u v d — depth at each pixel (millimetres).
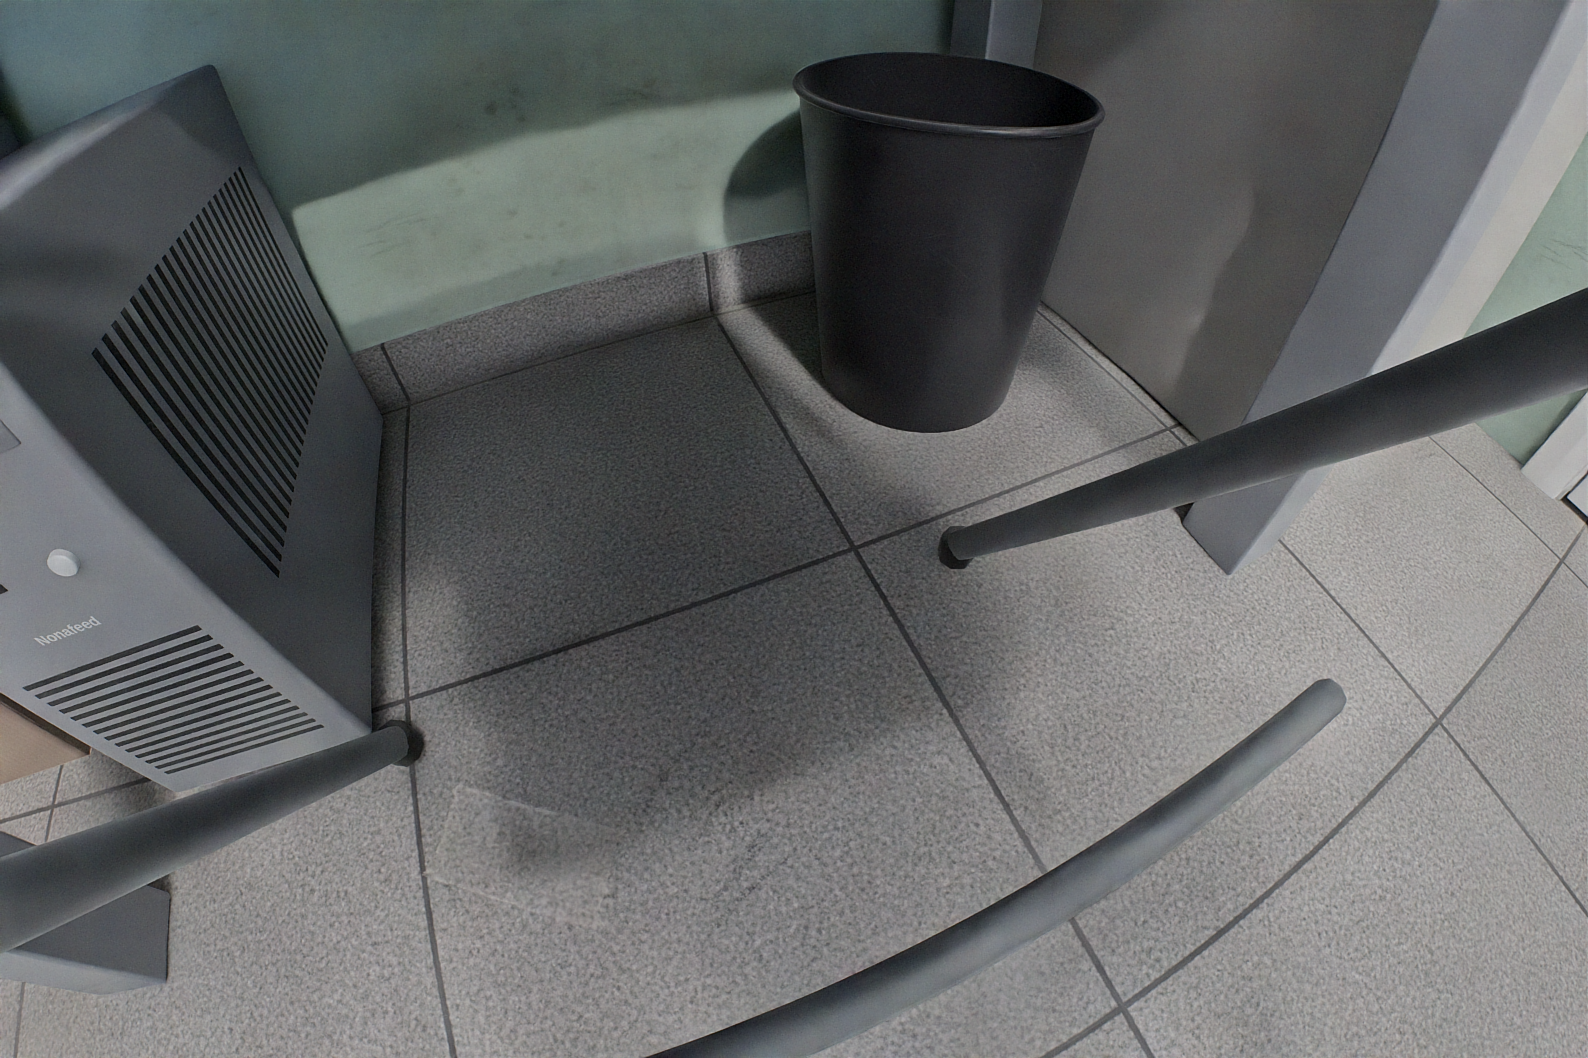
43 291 167
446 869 326
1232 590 443
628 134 536
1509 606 410
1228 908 297
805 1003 134
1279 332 435
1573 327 90
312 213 459
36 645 212
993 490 517
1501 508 486
